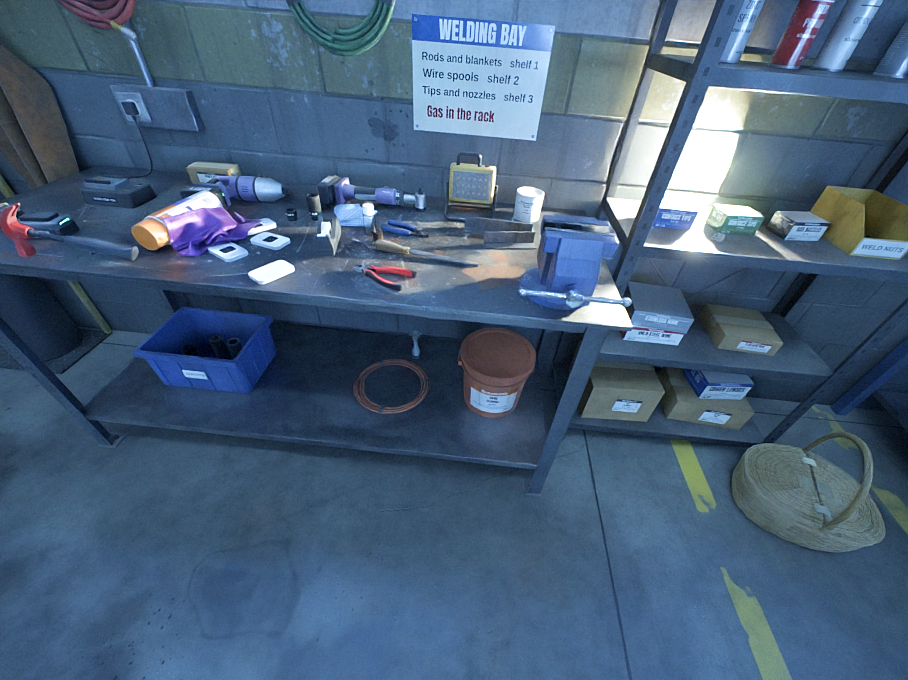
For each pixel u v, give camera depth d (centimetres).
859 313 162.1
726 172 130.7
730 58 95.1
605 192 136.9
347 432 145.2
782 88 83.2
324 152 137.9
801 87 82.8
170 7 114.4
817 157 125.4
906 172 126.1
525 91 120.0
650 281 160.7
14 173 153.7
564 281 80.8
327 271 99.7
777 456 151.4
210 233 105.9
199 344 174.7
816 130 120.9
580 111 122.7
